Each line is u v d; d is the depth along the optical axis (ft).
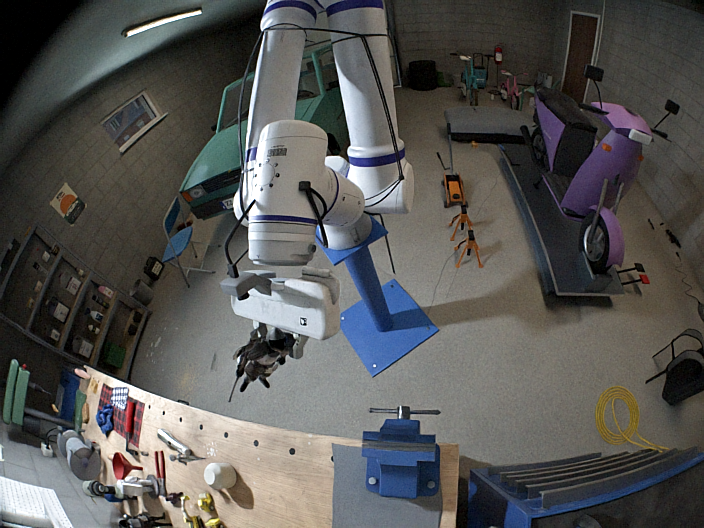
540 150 5.683
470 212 6.702
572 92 9.213
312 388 5.113
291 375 5.304
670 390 3.377
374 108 1.558
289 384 5.217
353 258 3.241
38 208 2.150
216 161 5.826
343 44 1.129
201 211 6.680
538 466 2.917
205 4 2.647
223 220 8.643
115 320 6.244
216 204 6.497
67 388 2.780
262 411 5.011
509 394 4.497
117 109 4.044
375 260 6.358
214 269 7.348
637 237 5.611
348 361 5.275
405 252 6.339
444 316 5.418
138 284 7.101
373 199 2.199
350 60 1.232
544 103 4.311
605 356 4.415
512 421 4.264
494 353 4.901
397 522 1.559
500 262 5.829
